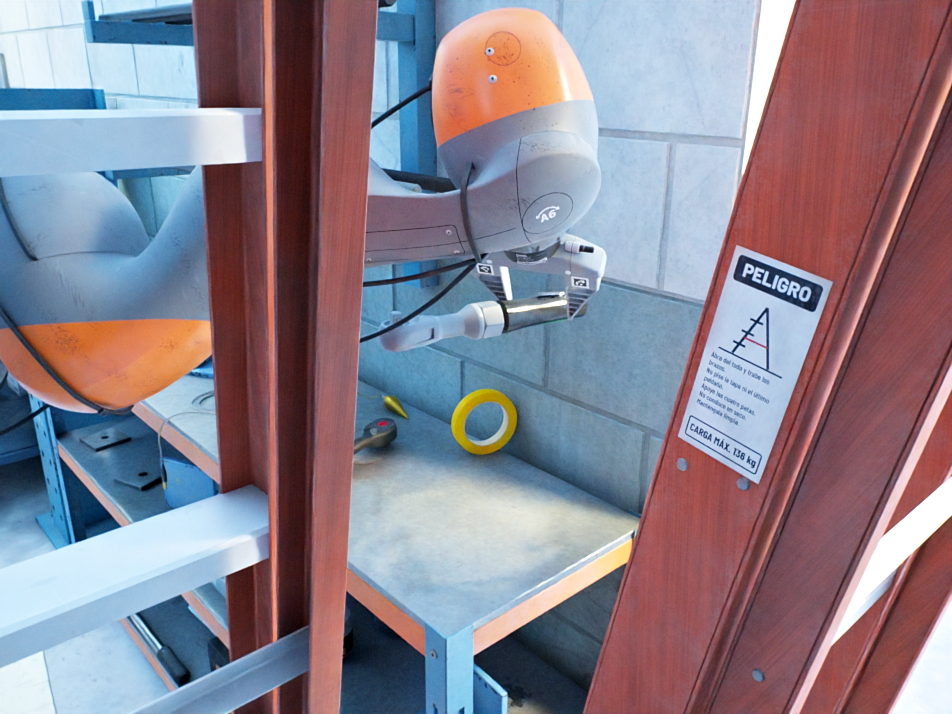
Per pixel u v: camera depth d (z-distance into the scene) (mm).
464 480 1218
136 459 2043
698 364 488
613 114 1036
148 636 1900
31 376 619
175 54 1982
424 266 1359
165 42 1602
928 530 703
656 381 1081
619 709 597
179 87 2008
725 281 463
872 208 396
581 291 835
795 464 471
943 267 386
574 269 784
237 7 447
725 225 951
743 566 491
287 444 495
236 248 520
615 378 1135
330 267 393
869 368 421
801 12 404
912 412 410
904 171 392
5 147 340
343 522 493
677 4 934
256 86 458
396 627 953
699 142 956
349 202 382
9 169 345
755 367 459
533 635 1414
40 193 627
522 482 1215
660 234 1024
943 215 382
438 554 1028
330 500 475
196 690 528
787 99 417
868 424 428
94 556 531
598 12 1018
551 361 1225
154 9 1366
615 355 1125
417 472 1240
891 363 413
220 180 490
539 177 579
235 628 697
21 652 469
